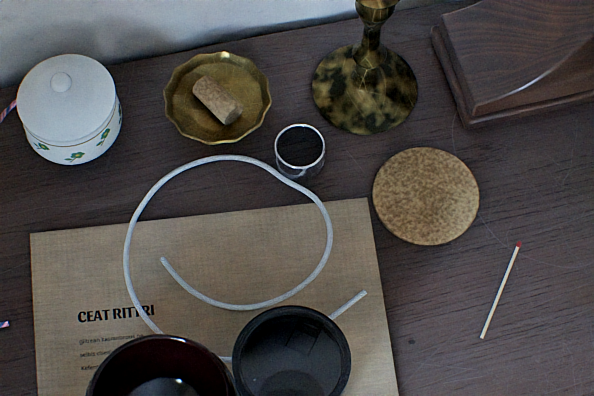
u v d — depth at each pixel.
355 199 1.069
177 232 1.053
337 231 1.056
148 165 1.084
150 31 1.117
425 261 1.051
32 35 1.074
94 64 1.037
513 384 1.006
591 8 0.999
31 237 1.048
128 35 1.114
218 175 1.081
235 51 1.134
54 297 1.026
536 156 1.095
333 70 1.115
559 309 1.034
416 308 1.033
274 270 1.040
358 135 1.100
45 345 1.008
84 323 1.017
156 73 1.123
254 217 1.060
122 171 1.081
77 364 1.001
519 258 1.053
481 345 1.020
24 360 1.006
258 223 1.058
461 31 1.093
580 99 1.097
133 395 0.963
